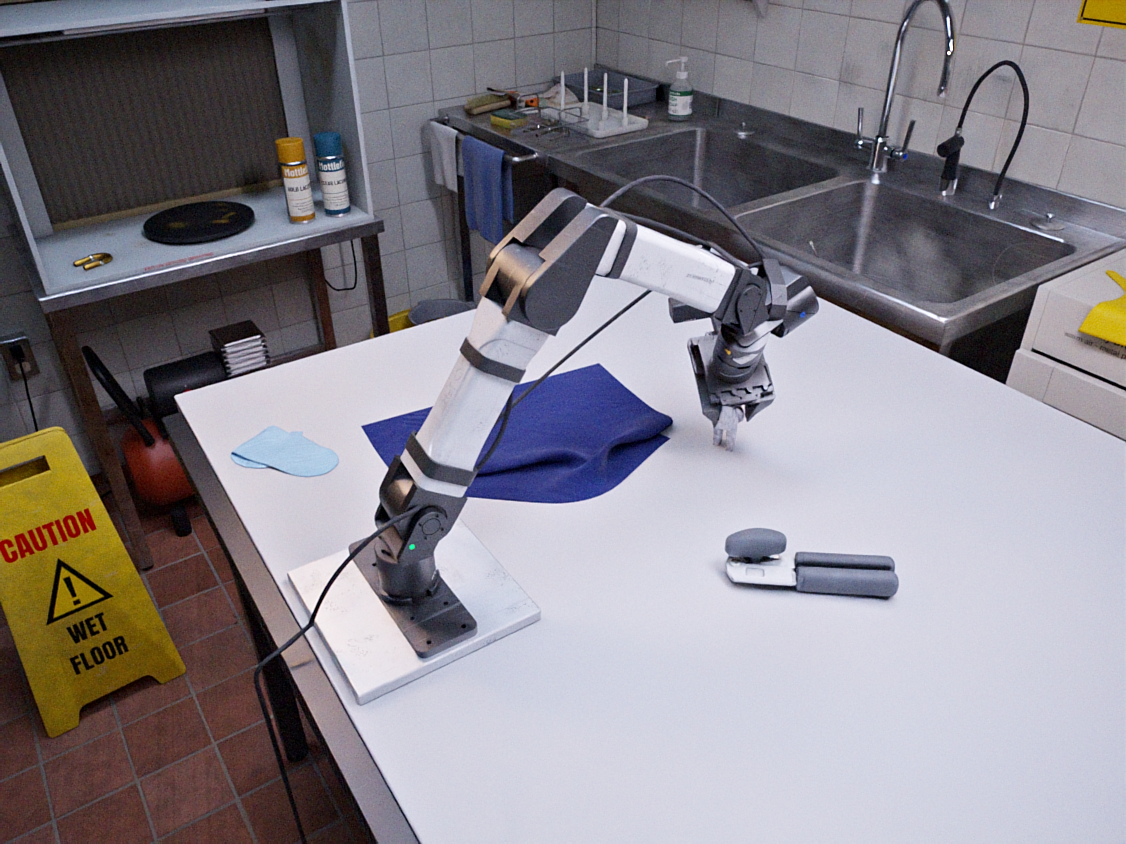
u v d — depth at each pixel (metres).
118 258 2.002
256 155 2.355
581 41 2.959
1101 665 0.896
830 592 0.982
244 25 2.201
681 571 1.024
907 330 1.549
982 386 1.359
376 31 2.559
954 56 1.775
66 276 1.922
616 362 1.440
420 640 0.908
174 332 2.620
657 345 1.486
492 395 0.877
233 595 2.235
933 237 2.012
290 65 2.275
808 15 2.254
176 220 2.146
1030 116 1.870
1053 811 0.762
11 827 1.705
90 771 1.808
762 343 1.012
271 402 1.352
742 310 0.960
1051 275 1.628
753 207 1.955
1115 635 0.930
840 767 0.803
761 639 0.935
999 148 1.949
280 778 1.792
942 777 0.793
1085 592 0.984
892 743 0.824
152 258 1.998
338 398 1.359
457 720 0.854
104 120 2.126
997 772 0.796
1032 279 1.612
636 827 0.758
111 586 1.887
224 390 1.385
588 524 1.098
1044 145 1.866
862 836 0.747
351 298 2.904
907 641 0.929
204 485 1.182
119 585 1.897
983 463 1.192
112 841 1.678
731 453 1.221
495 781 0.797
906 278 2.102
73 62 2.020
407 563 0.908
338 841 1.674
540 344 0.864
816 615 0.962
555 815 0.768
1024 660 0.904
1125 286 1.466
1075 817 0.757
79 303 1.900
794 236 2.051
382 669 0.889
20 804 1.747
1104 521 1.086
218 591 2.247
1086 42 1.733
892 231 2.097
